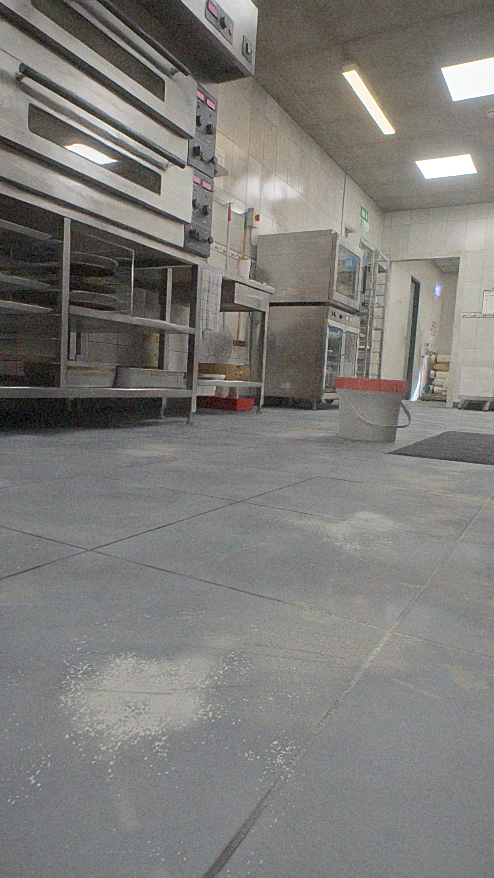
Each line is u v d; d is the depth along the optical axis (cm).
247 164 479.4
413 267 993.8
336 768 36.1
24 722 38.9
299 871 28.3
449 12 376.7
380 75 458.0
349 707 43.0
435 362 1164.6
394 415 249.2
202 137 258.2
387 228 817.5
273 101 506.8
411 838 30.8
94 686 43.9
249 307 375.9
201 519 96.6
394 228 812.6
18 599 59.3
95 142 201.2
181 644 51.5
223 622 56.6
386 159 626.7
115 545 79.5
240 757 36.6
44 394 199.1
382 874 28.4
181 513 100.1
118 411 343.0
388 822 31.9
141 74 231.3
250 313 503.8
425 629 57.6
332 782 34.8
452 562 80.6
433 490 136.9
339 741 38.8
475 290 765.1
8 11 165.8
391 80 464.4
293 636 54.4
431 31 397.8
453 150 593.3
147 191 223.6
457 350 780.1
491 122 526.9
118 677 45.1
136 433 225.8
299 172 566.6
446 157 611.2
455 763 37.3
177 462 157.8
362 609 62.0
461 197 736.0
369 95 476.8
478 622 60.1
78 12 185.8
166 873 27.8
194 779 34.4
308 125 554.7
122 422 270.8
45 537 81.5
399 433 299.5
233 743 38.0
